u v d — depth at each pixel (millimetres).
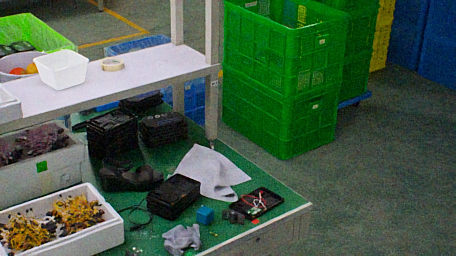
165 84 2427
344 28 3827
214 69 2550
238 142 4210
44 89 2316
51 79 2293
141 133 2730
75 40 5826
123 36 5938
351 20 4175
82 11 6569
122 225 2064
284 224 2270
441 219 3494
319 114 4040
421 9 5082
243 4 4175
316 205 3591
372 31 4361
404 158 4065
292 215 2270
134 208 2264
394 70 5333
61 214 2048
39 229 2029
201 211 2188
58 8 6642
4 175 2196
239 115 4265
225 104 4364
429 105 4753
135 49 5654
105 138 2486
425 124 4482
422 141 4265
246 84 4488
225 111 4392
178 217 2231
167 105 3008
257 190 2381
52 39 3737
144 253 2056
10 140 2410
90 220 2082
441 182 3824
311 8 4085
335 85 4001
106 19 6359
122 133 2551
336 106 4097
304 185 3769
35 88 2322
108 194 2348
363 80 4549
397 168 3956
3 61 2859
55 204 2187
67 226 2107
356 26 4250
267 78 3892
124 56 2610
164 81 2419
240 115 4235
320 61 4159
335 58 3907
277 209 2283
